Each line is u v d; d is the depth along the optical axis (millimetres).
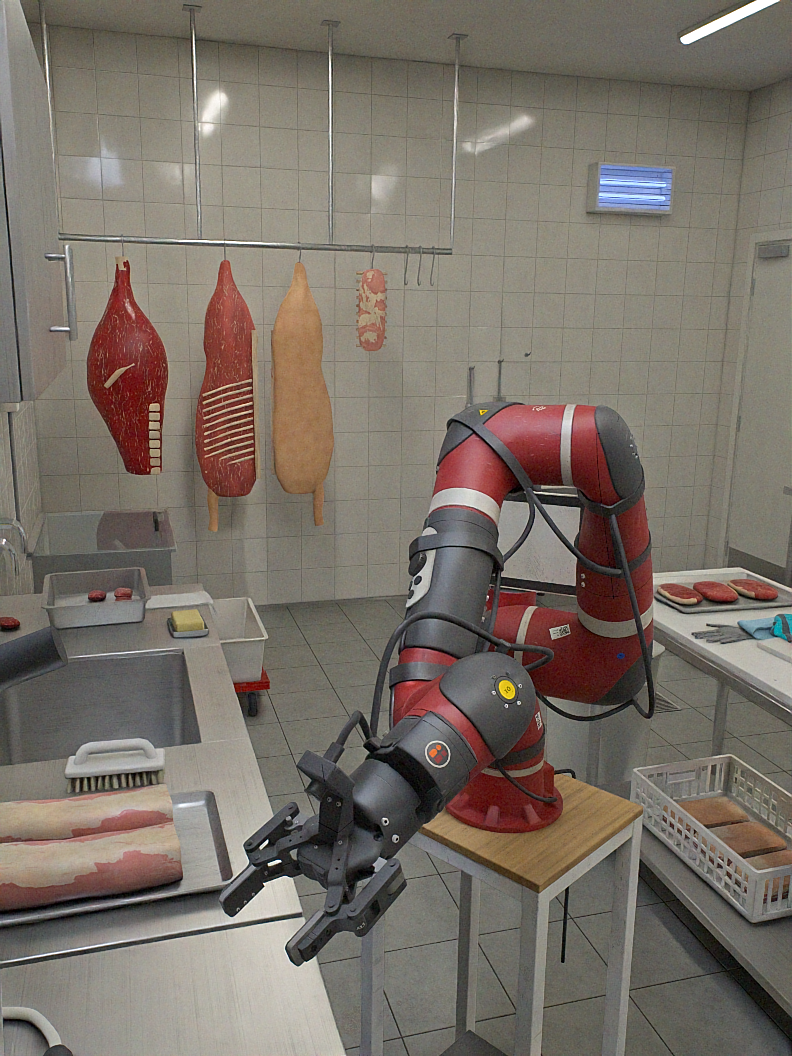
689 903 2439
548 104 5234
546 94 5218
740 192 5678
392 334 5274
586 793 1656
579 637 1355
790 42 4580
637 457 1152
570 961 2493
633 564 1217
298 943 696
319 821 773
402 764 797
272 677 4385
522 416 1157
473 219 5258
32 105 1588
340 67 4882
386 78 4959
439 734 790
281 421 4664
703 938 2596
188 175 4791
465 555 1076
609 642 1309
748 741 3806
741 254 5694
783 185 5316
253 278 4993
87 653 2167
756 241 5540
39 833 1334
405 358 5326
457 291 5325
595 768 2954
